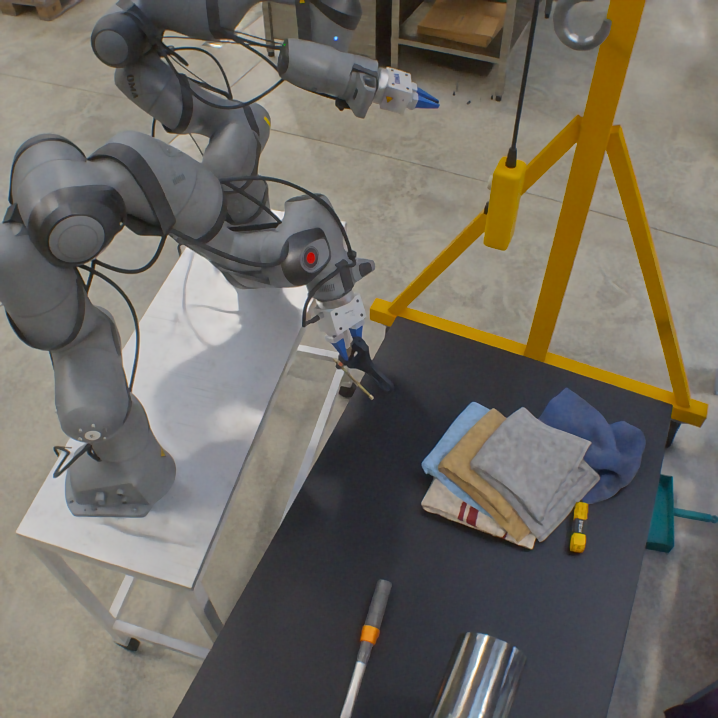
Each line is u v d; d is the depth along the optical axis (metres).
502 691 0.846
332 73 1.228
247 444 1.398
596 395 1.403
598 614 1.114
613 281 2.747
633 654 1.819
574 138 1.626
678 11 4.453
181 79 1.280
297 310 1.631
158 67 1.367
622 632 1.092
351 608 1.132
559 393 1.407
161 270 2.819
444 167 3.243
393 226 2.970
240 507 2.135
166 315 1.628
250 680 1.057
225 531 2.083
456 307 2.662
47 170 0.816
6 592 1.950
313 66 1.217
